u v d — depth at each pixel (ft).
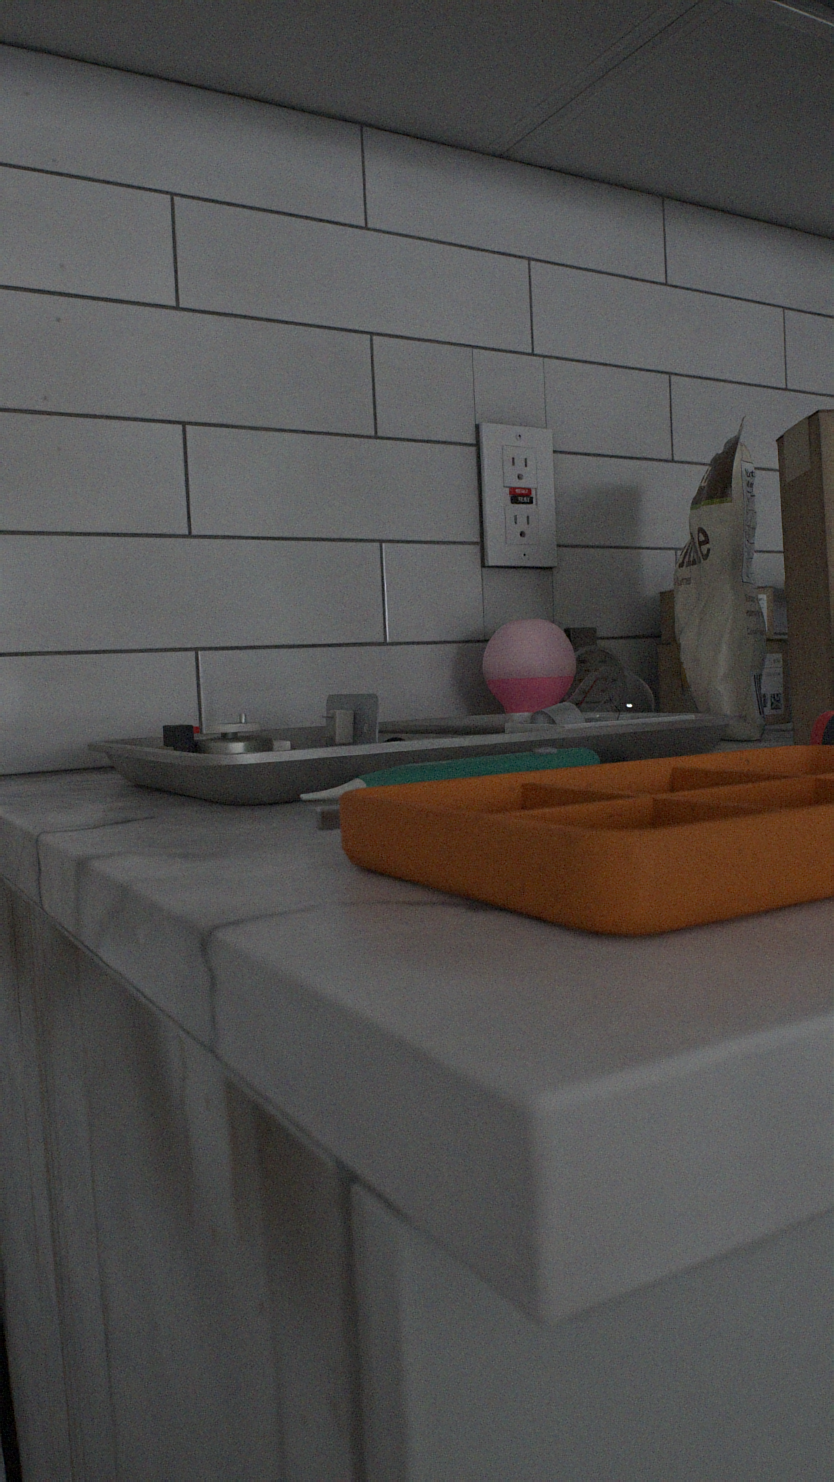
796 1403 0.748
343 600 2.713
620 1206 0.471
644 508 3.189
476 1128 0.488
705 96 2.632
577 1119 0.457
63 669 2.381
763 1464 0.733
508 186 2.917
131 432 2.438
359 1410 0.653
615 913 0.692
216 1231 0.851
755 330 3.391
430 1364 0.596
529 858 0.753
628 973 0.629
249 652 2.596
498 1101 0.471
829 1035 0.535
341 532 2.705
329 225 2.661
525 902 0.764
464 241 2.854
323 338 2.663
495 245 2.902
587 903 0.702
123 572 2.440
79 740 2.403
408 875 0.916
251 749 1.979
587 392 3.071
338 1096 0.620
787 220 3.404
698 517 2.507
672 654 3.071
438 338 2.824
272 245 2.589
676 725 1.896
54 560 2.364
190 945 0.848
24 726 2.344
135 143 2.418
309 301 2.641
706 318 3.287
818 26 2.293
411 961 0.678
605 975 0.627
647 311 3.171
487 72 2.488
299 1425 0.721
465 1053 0.508
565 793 1.073
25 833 1.477
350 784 1.435
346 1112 0.612
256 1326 0.783
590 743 1.846
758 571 3.430
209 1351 0.894
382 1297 0.604
